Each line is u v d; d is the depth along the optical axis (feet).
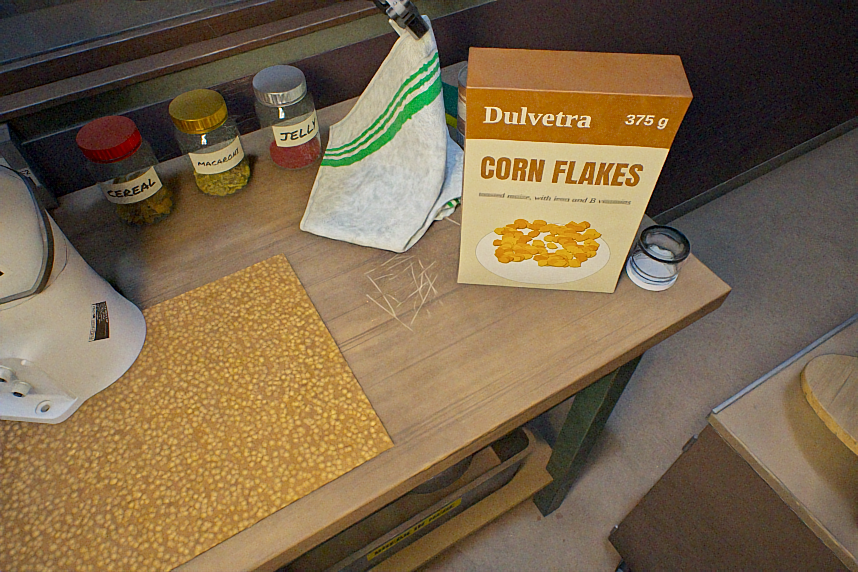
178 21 2.555
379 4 1.969
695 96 5.006
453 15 3.134
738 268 6.163
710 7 4.255
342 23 2.844
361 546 3.766
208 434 1.903
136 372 2.050
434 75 2.277
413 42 2.207
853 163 7.204
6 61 2.372
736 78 5.156
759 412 2.549
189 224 2.517
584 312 2.209
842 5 5.239
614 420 5.094
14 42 2.643
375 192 2.513
